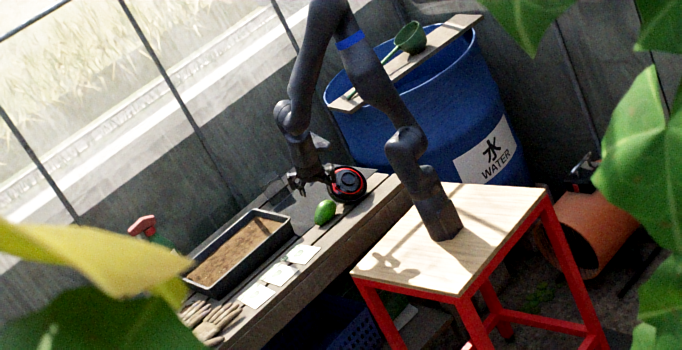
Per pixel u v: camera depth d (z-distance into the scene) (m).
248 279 2.482
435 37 2.959
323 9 2.032
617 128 0.615
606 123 3.097
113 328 0.344
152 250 0.344
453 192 2.512
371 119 2.779
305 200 2.758
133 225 2.593
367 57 2.115
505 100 3.416
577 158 3.325
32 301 2.677
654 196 0.589
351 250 2.481
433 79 2.695
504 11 0.565
